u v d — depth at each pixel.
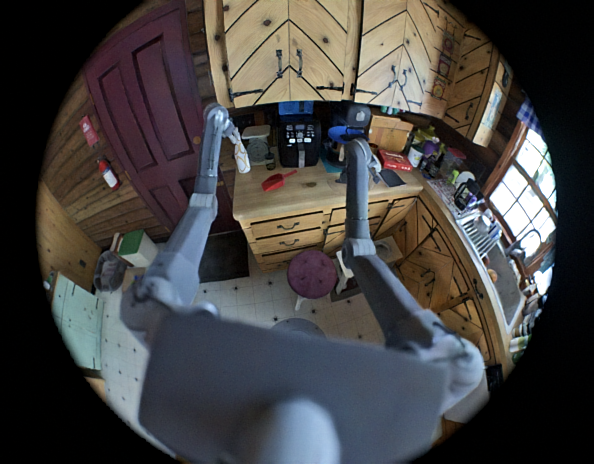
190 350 0.101
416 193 1.032
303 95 0.650
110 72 0.340
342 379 0.092
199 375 0.088
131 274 1.374
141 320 0.132
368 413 0.068
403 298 0.273
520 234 0.464
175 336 0.106
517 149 0.398
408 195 1.028
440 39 0.357
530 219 0.363
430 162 1.009
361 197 0.521
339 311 1.317
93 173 0.769
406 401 0.068
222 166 1.239
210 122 0.489
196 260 0.335
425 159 1.121
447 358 0.104
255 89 0.585
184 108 0.800
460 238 0.686
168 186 1.214
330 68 0.560
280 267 1.374
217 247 1.712
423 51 0.444
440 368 0.079
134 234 1.362
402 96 0.681
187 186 1.273
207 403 0.072
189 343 0.105
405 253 1.244
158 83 0.603
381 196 0.929
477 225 0.696
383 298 0.302
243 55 0.457
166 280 0.218
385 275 0.349
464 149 0.901
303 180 0.957
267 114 0.998
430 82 0.607
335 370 0.097
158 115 0.761
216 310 0.235
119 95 0.503
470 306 0.567
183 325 0.114
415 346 0.143
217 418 0.064
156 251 1.617
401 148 1.170
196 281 0.294
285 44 0.453
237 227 1.825
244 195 0.886
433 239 0.917
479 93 0.408
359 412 0.070
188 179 1.233
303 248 1.217
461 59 0.391
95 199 0.940
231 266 1.581
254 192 0.899
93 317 0.780
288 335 0.117
